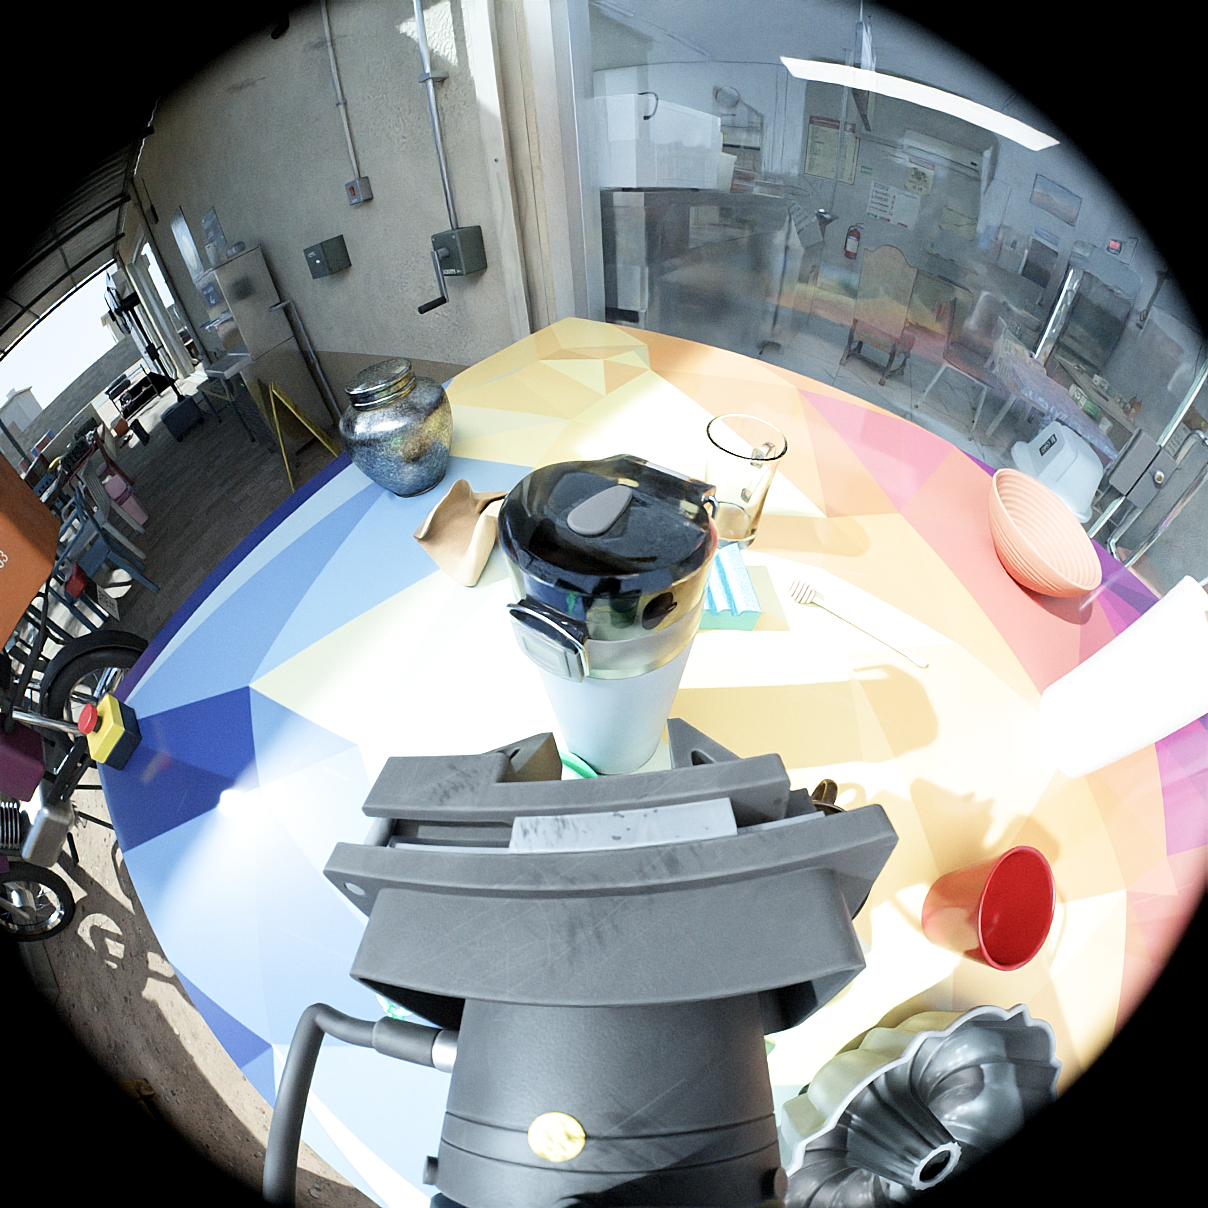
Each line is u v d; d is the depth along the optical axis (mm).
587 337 809
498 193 689
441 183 779
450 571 455
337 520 526
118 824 278
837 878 57
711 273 1317
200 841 286
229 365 1561
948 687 346
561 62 442
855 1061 144
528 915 57
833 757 324
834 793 265
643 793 73
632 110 580
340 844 68
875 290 1959
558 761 134
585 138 638
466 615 426
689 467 537
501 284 1014
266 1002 205
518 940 53
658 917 54
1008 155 1232
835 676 366
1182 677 123
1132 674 182
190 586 1695
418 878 61
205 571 1744
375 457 439
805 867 55
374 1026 57
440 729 360
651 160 734
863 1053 150
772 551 452
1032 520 420
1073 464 905
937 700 340
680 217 960
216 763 336
